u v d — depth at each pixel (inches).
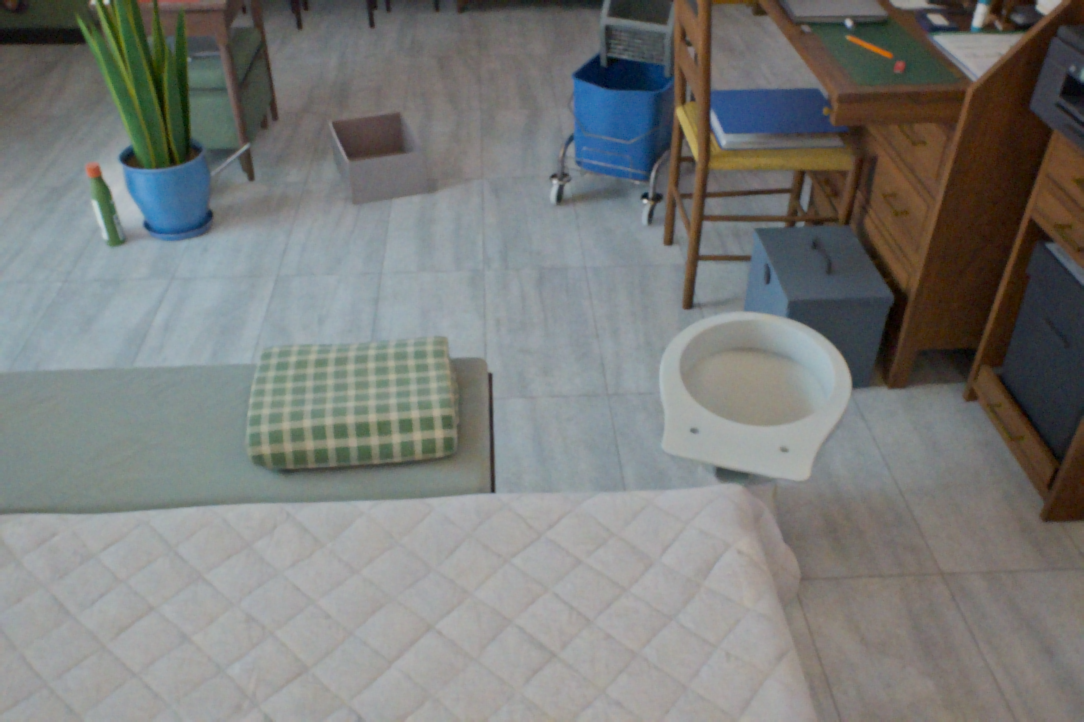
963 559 77.71
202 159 115.24
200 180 115.00
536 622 46.82
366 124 133.81
